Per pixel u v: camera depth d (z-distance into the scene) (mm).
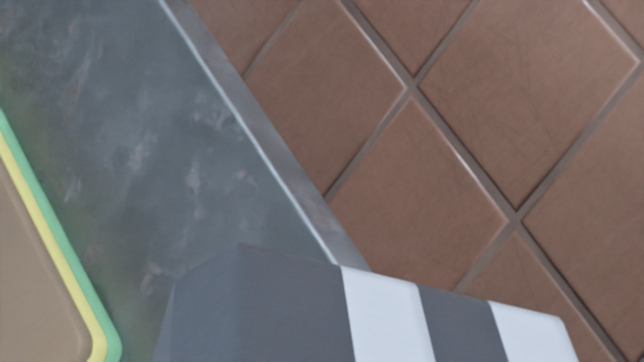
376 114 1360
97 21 1223
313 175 1401
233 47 1502
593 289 1179
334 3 1415
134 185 1161
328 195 1388
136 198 1157
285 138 1433
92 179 1197
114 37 1204
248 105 1117
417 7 1346
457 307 62
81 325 1128
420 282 1298
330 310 58
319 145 1402
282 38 1455
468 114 1289
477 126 1281
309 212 1043
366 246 1345
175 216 1124
